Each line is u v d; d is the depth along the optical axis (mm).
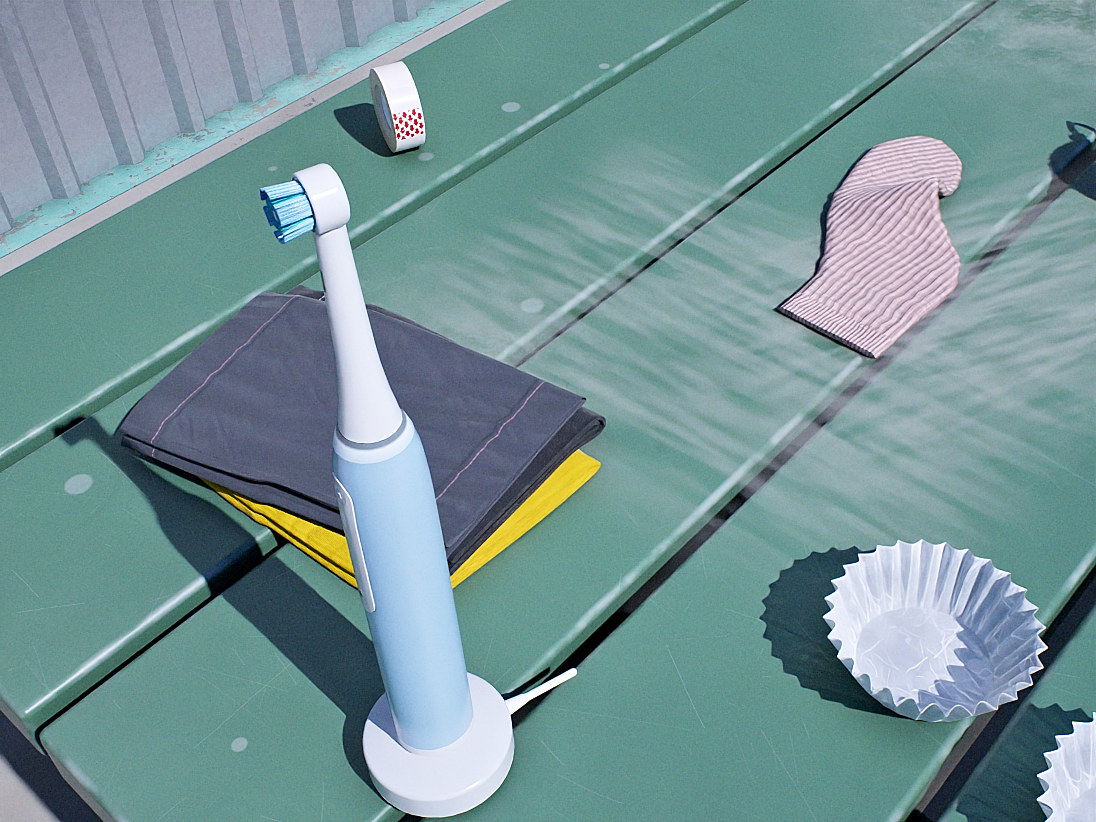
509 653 519
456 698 445
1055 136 776
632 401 624
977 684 495
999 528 553
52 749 499
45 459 616
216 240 743
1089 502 561
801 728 486
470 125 822
